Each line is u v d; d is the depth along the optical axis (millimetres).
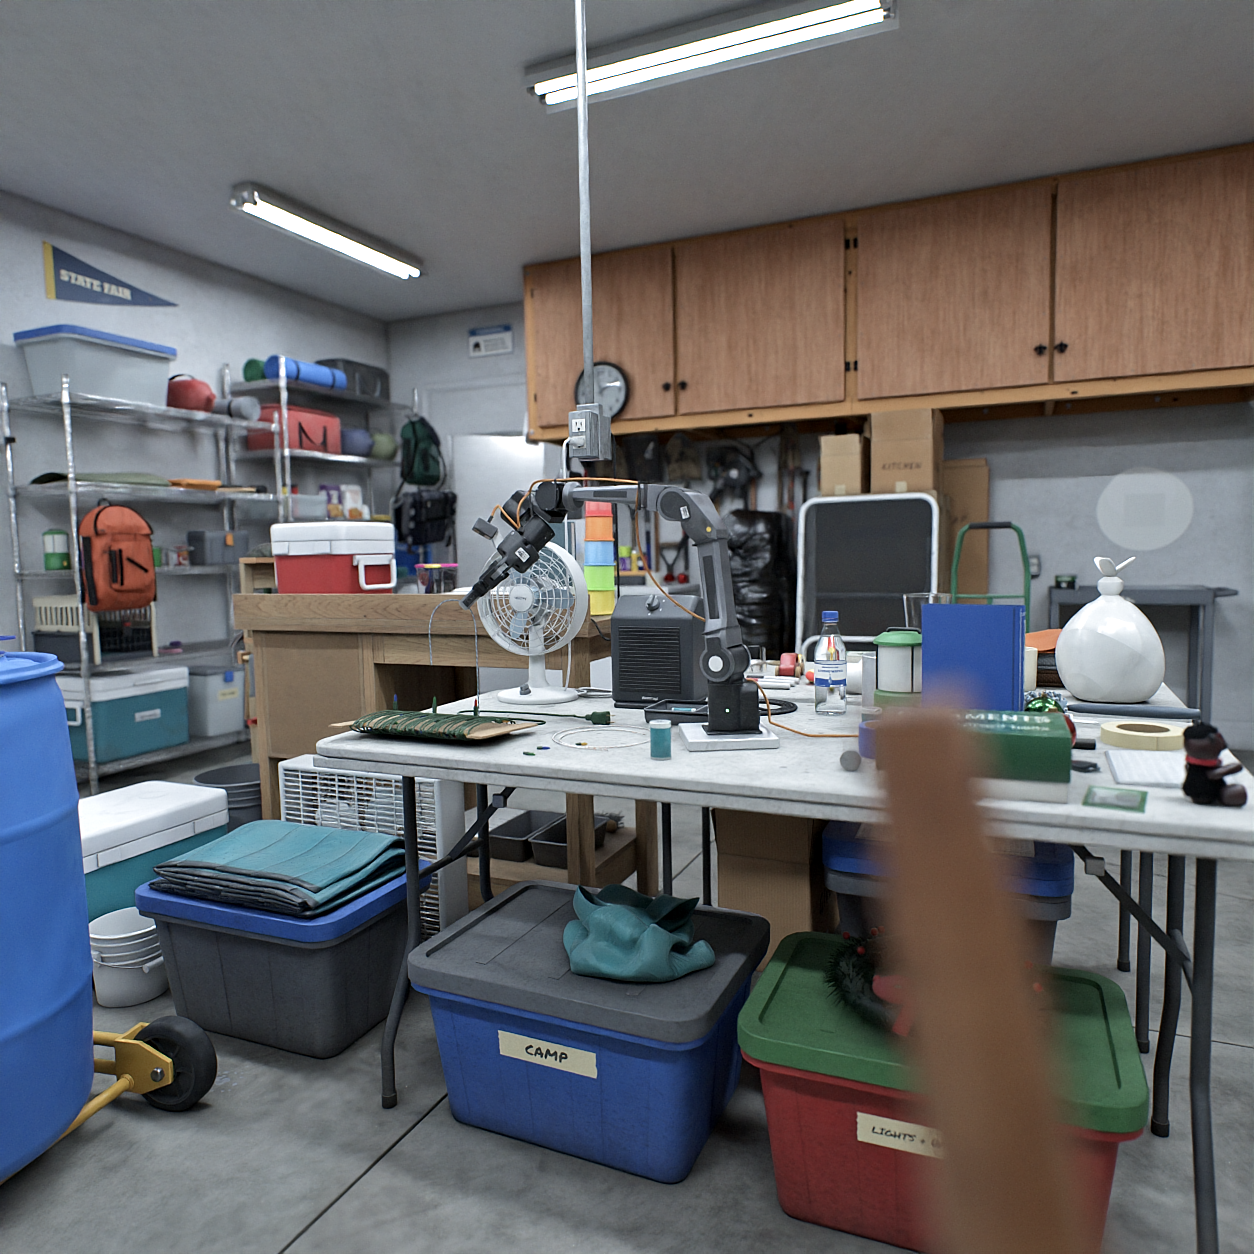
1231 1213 1430
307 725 2650
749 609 4505
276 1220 1458
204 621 5044
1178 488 4559
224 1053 1953
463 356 6200
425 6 2737
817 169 3984
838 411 4577
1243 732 4523
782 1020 1433
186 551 4736
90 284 4402
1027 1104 178
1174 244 3913
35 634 4125
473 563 6470
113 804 2495
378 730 1645
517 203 4300
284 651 2662
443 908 2231
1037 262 4133
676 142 3689
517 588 1987
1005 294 4198
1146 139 3754
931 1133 187
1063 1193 177
